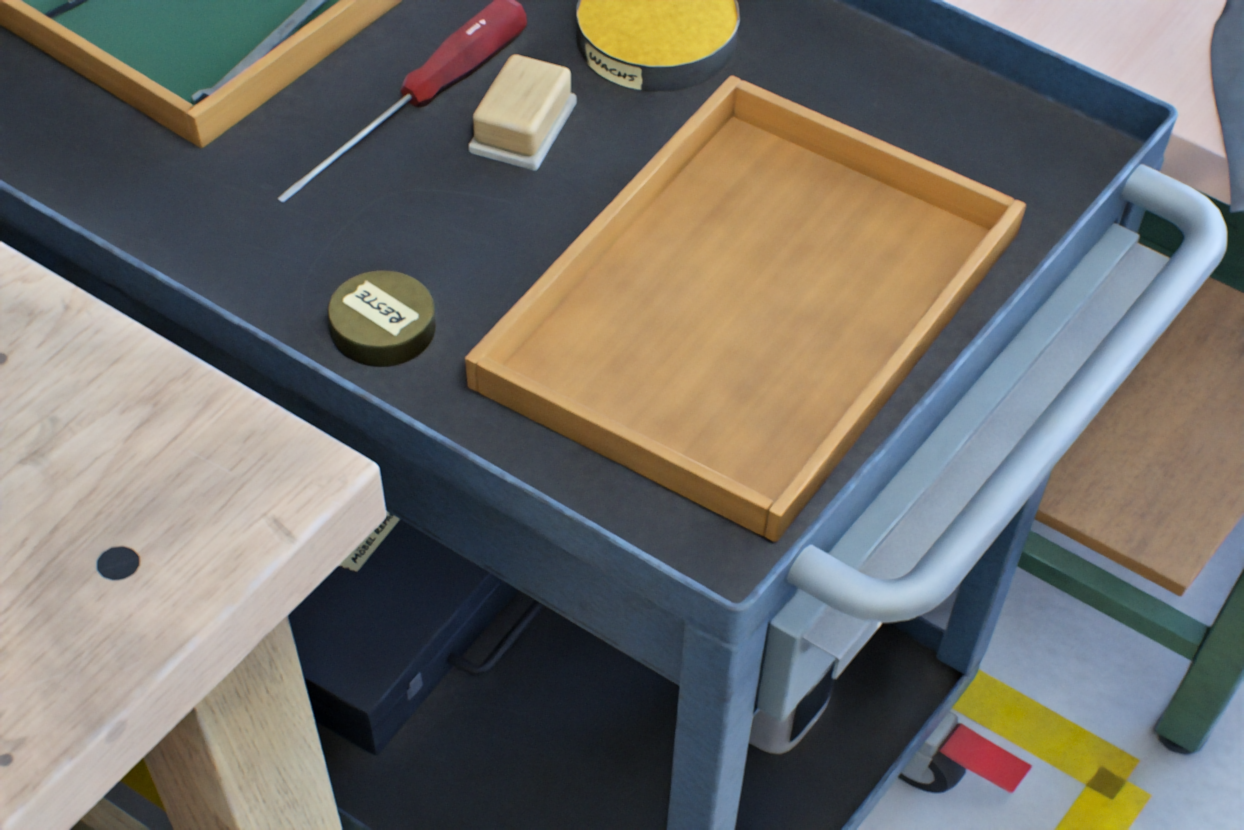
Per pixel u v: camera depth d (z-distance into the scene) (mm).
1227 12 1338
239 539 948
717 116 1187
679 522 1054
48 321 1017
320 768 1252
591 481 1067
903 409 1095
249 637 959
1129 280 1198
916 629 1780
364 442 1174
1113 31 1336
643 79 1216
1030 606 1961
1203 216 1141
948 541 1020
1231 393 1872
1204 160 1288
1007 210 1136
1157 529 1789
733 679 1047
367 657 1679
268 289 1135
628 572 1023
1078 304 1182
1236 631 1686
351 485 966
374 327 1098
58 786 886
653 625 1126
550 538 1047
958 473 1120
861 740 1735
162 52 1229
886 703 1755
